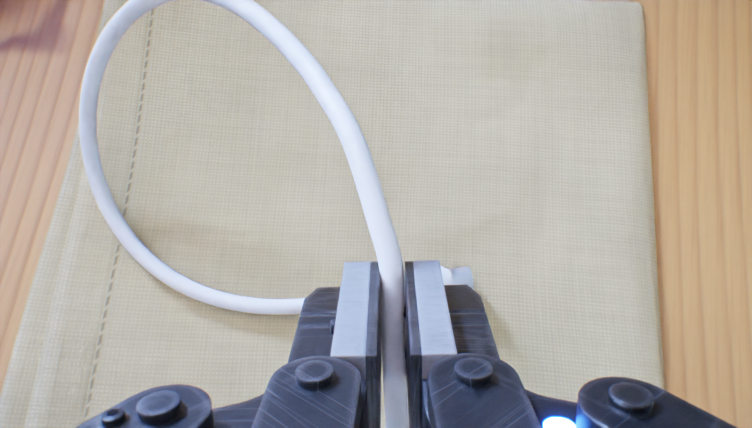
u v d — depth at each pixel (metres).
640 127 0.222
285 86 0.221
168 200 0.207
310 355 0.103
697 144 0.225
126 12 0.173
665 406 0.082
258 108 0.218
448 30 0.230
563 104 0.225
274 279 0.201
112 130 0.212
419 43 0.229
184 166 0.211
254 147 0.214
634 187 0.215
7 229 0.203
